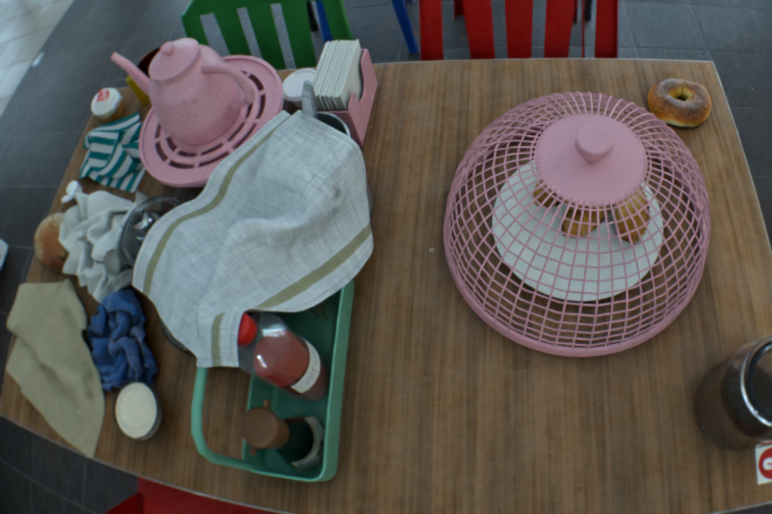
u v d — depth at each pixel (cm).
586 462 52.4
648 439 53.3
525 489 51.0
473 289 59.8
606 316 62.1
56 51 224.5
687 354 58.7
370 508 49.8
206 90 63.8
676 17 206.6
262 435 42.6
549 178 54.7
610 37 103.4
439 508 49.9
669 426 54.0
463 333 61.6
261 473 47.0
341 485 51.3
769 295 62.1
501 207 69.0
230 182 65.4
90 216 66.8
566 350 58.4
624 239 65.8
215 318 42.3
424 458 53.2
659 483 50.3
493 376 58.5
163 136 71.0
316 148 59.9
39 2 264.9
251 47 206.4
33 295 63.4
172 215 61.6
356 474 52.1
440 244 68.4
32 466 104.7
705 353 58.6
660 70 84.9
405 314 63.2
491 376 58.6
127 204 72.1
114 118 84.0
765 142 169.0
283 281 53.9
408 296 64.5
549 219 69.5
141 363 57.7
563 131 58.0
